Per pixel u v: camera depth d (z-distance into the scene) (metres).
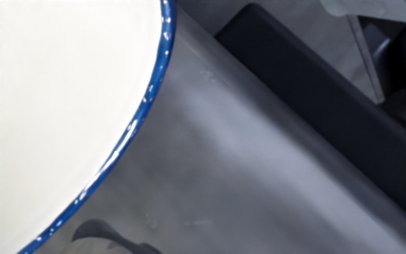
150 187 0.264
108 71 0.175
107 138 0.178
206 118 0.266
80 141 0.181
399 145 0.304
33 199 0.184
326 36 0.505
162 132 0.267
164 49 0.162
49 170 0.184
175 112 0.269
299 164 0.258
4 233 0.183
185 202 0.259
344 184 0.257
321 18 0.485
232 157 0.259
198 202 0.258
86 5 0.175
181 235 0.257
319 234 0.246
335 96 0.315
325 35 0.503
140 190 0.264
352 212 0.250
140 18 0.162
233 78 0.278
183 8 0.389
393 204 0.261
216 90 0.272
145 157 0.267
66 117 0.183
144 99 0.171
